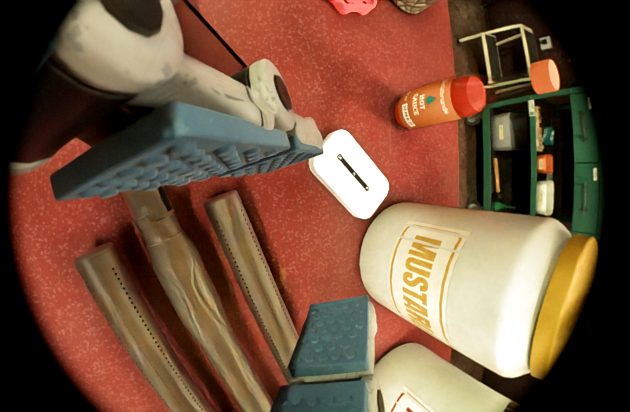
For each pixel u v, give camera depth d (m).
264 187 0.260
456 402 0.240
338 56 0.286
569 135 1.485
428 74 0.346
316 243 0.288
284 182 0.269
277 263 0.270
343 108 0.293
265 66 0.051
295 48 0.265
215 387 0.249
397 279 0.249
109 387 0.207
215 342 0.214
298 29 0.265
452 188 0.378
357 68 0.298
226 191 0.245
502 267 0.168
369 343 0.075
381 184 0.305
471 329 0.178
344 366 0.068
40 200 0.182
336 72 0.286
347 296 0.310
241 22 0.241
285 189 0.269
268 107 0.050
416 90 0.284
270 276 0.241
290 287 0.278
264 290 0.232
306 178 0.279
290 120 0.057
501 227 0.191
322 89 0.280
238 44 0.241
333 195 0.294
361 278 0.317
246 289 0.230
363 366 0.067
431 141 0.354
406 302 0.241
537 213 1.378
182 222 0.231
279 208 0.268
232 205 0.217
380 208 0.323
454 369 0.294
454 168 0.377
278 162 0.070
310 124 0.082
